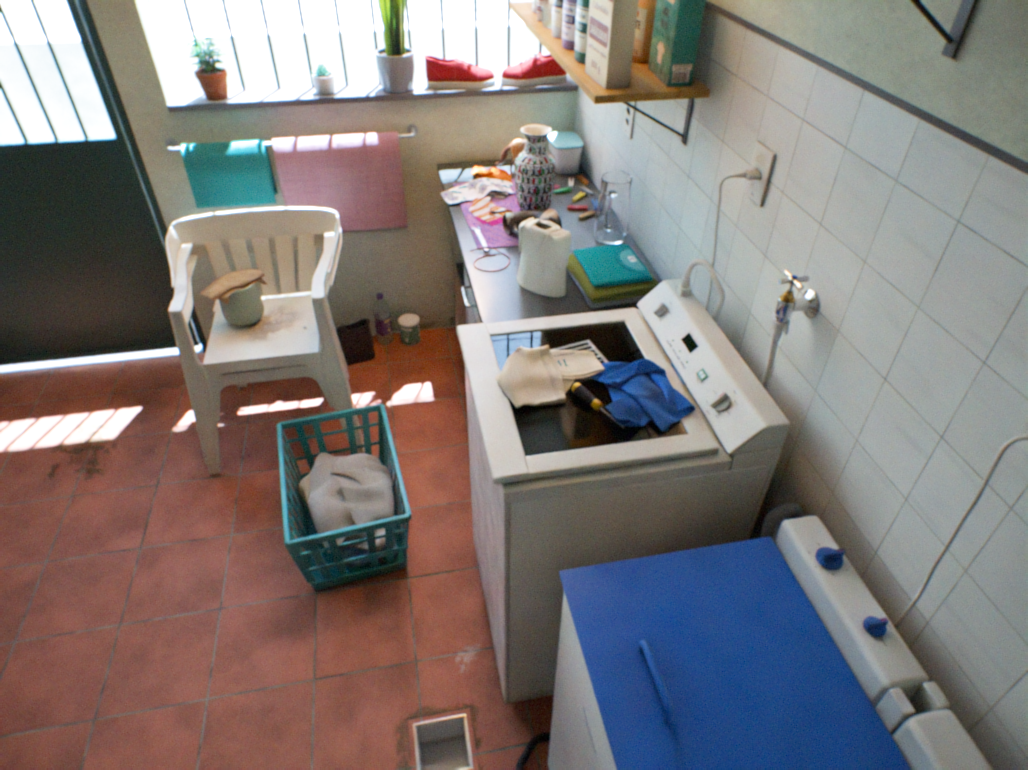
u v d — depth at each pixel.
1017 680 1.013
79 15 2.323
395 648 2.104
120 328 3.094
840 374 1.332
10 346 3.047
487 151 2.890
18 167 2.595
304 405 2.962
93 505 2.527
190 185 2.639
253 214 2.614
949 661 1.142
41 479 2.623
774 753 1.045
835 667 1.151
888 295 1.178
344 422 2.628
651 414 1.498
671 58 1.662
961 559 1.089
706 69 1.713
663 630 1.200
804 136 1.355
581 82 1.745
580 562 1.571
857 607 1.179
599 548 1.550
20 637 2.124
